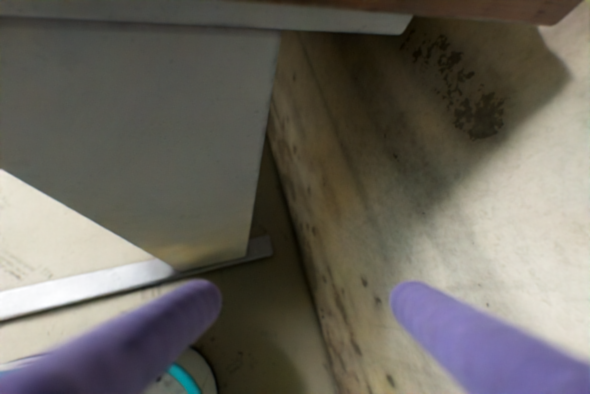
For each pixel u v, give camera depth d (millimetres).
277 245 764
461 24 201
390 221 328
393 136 296
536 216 175
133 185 211
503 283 204
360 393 515
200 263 607
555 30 150
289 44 560
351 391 560
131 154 174
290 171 719
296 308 705
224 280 692
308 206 624
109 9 91
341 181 438
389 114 296
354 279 454
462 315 53
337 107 408
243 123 176
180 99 142
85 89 122
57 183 182
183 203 270
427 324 59
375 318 407
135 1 91
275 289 713
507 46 174
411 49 251
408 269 311
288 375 638
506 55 176
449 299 62
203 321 72
